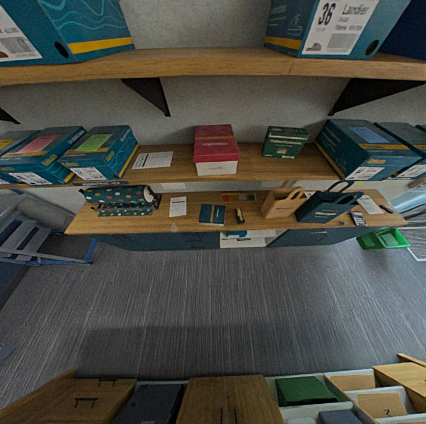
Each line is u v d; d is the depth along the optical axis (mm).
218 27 380
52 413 736
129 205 1042
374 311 1342
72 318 1317
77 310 1356
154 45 407
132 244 1336
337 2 199
